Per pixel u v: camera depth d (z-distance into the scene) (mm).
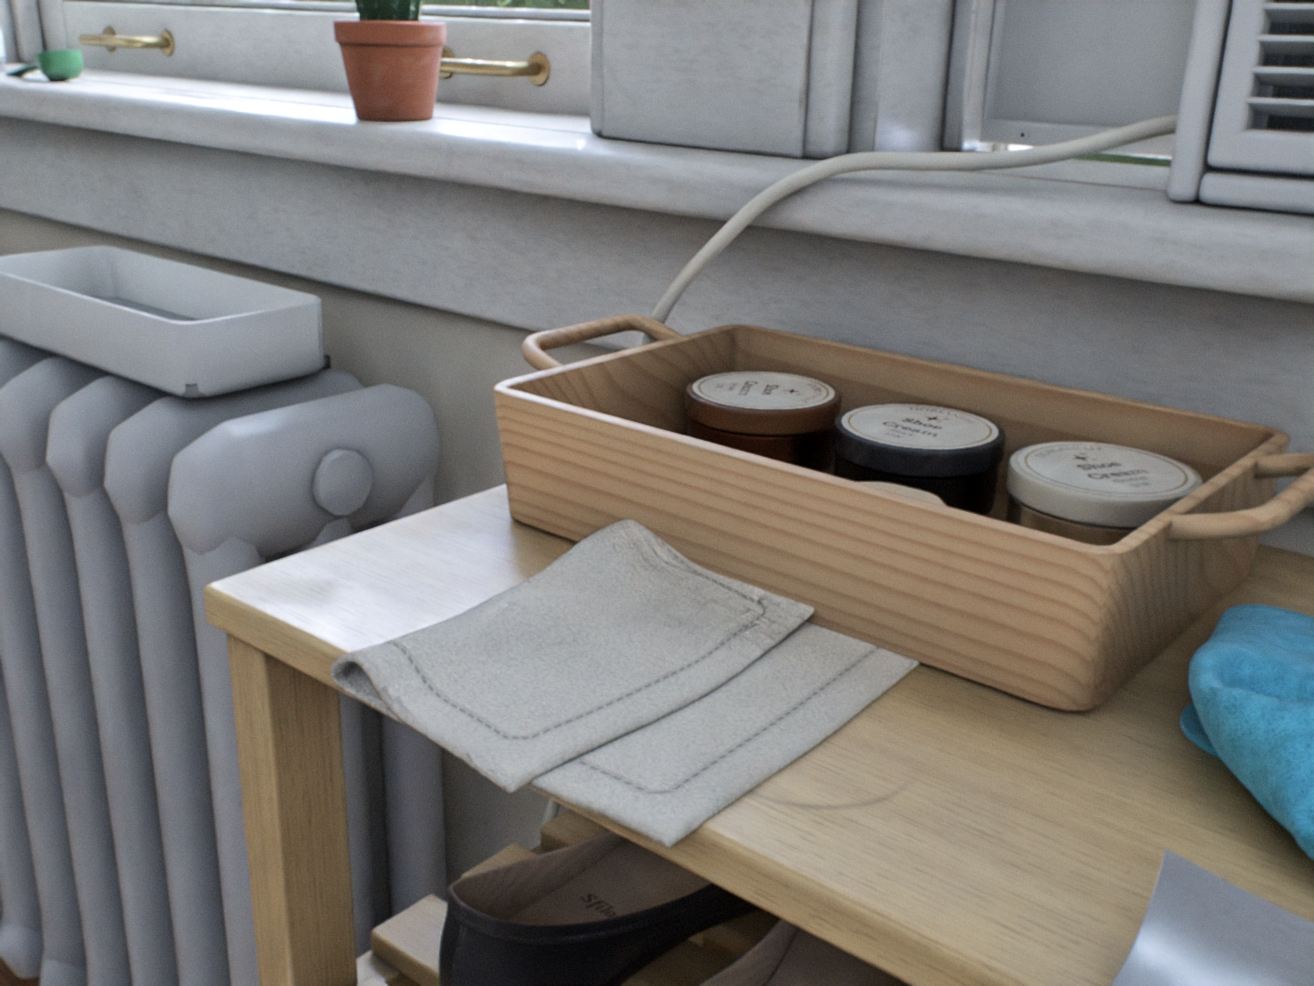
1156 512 474
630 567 482
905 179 577
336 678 414
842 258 648
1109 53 664
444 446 906
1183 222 489
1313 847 331
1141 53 650
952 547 414
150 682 804
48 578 868
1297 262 466
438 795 908
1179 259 491
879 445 525
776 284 677
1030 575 399
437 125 771
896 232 562
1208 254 484
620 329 624
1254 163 493
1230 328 541
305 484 751
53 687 897
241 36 1074
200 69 1120
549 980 513
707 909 583
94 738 915
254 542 739
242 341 772
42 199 1135
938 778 374
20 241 1217
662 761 376
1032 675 410
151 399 816
